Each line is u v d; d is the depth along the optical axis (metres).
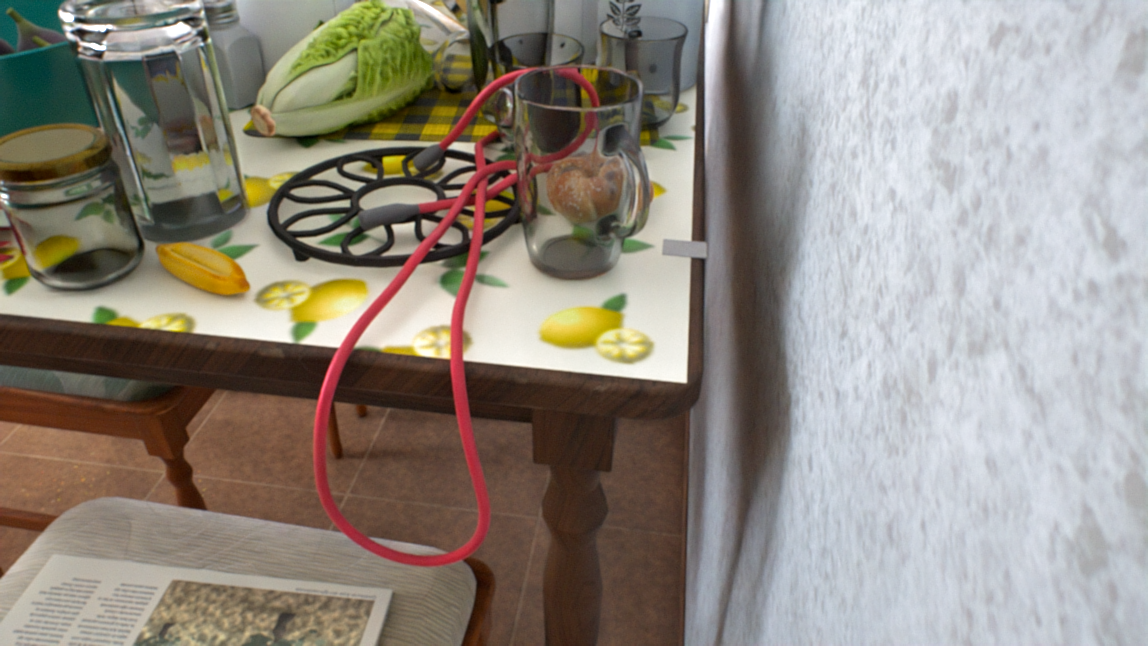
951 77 0.240
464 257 0.554
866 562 0.279
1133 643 0.129
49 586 0.639
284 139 0.719
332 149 0.702
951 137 0.235
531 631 1.157
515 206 0.587
